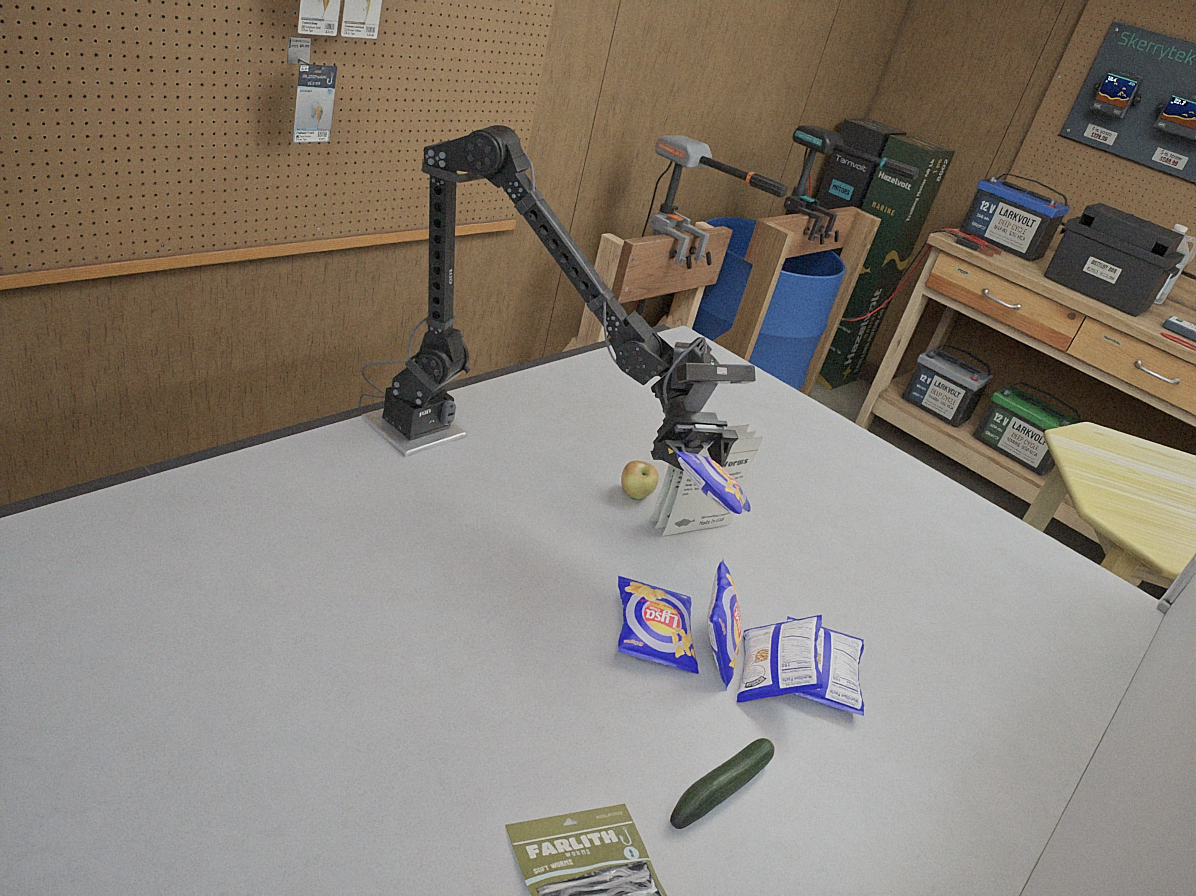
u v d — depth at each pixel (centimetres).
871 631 145.9
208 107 180.1
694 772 113.6
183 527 130.1
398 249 239.0
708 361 130.9
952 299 325.4
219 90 179.9
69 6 153.0
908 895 105.0
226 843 91.9
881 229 367.2
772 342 315.2
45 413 191.6
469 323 274.6
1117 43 311.6
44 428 193.2
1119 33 310.3
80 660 106.6
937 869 109.1
